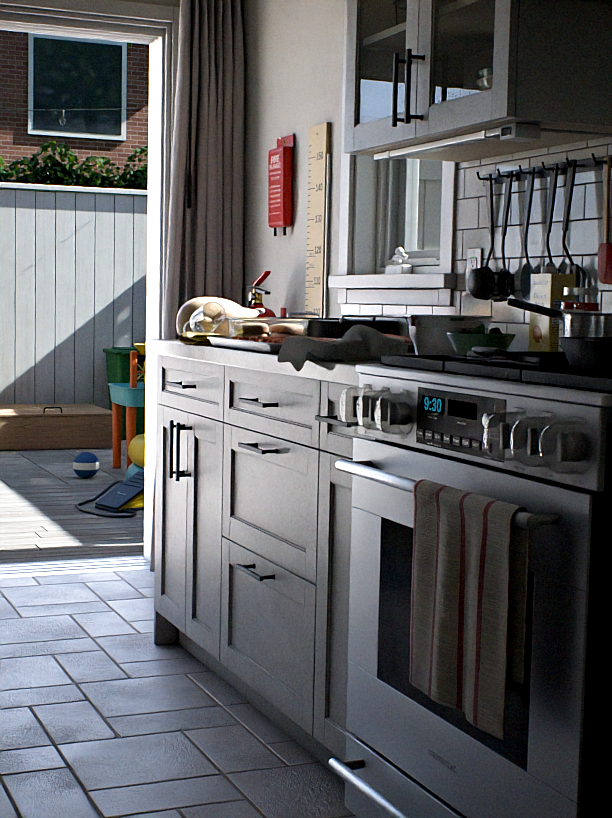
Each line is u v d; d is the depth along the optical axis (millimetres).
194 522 3558
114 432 7895
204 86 4786
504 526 1832
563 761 1822
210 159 4805
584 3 2589
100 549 5380
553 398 1844
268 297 4678
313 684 2802
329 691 2743
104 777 2836
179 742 3069
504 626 1840
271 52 4619
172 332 4808
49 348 9608
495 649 1863
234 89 4831
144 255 9824
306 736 3036
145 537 5181
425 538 2053
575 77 2596
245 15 4856
